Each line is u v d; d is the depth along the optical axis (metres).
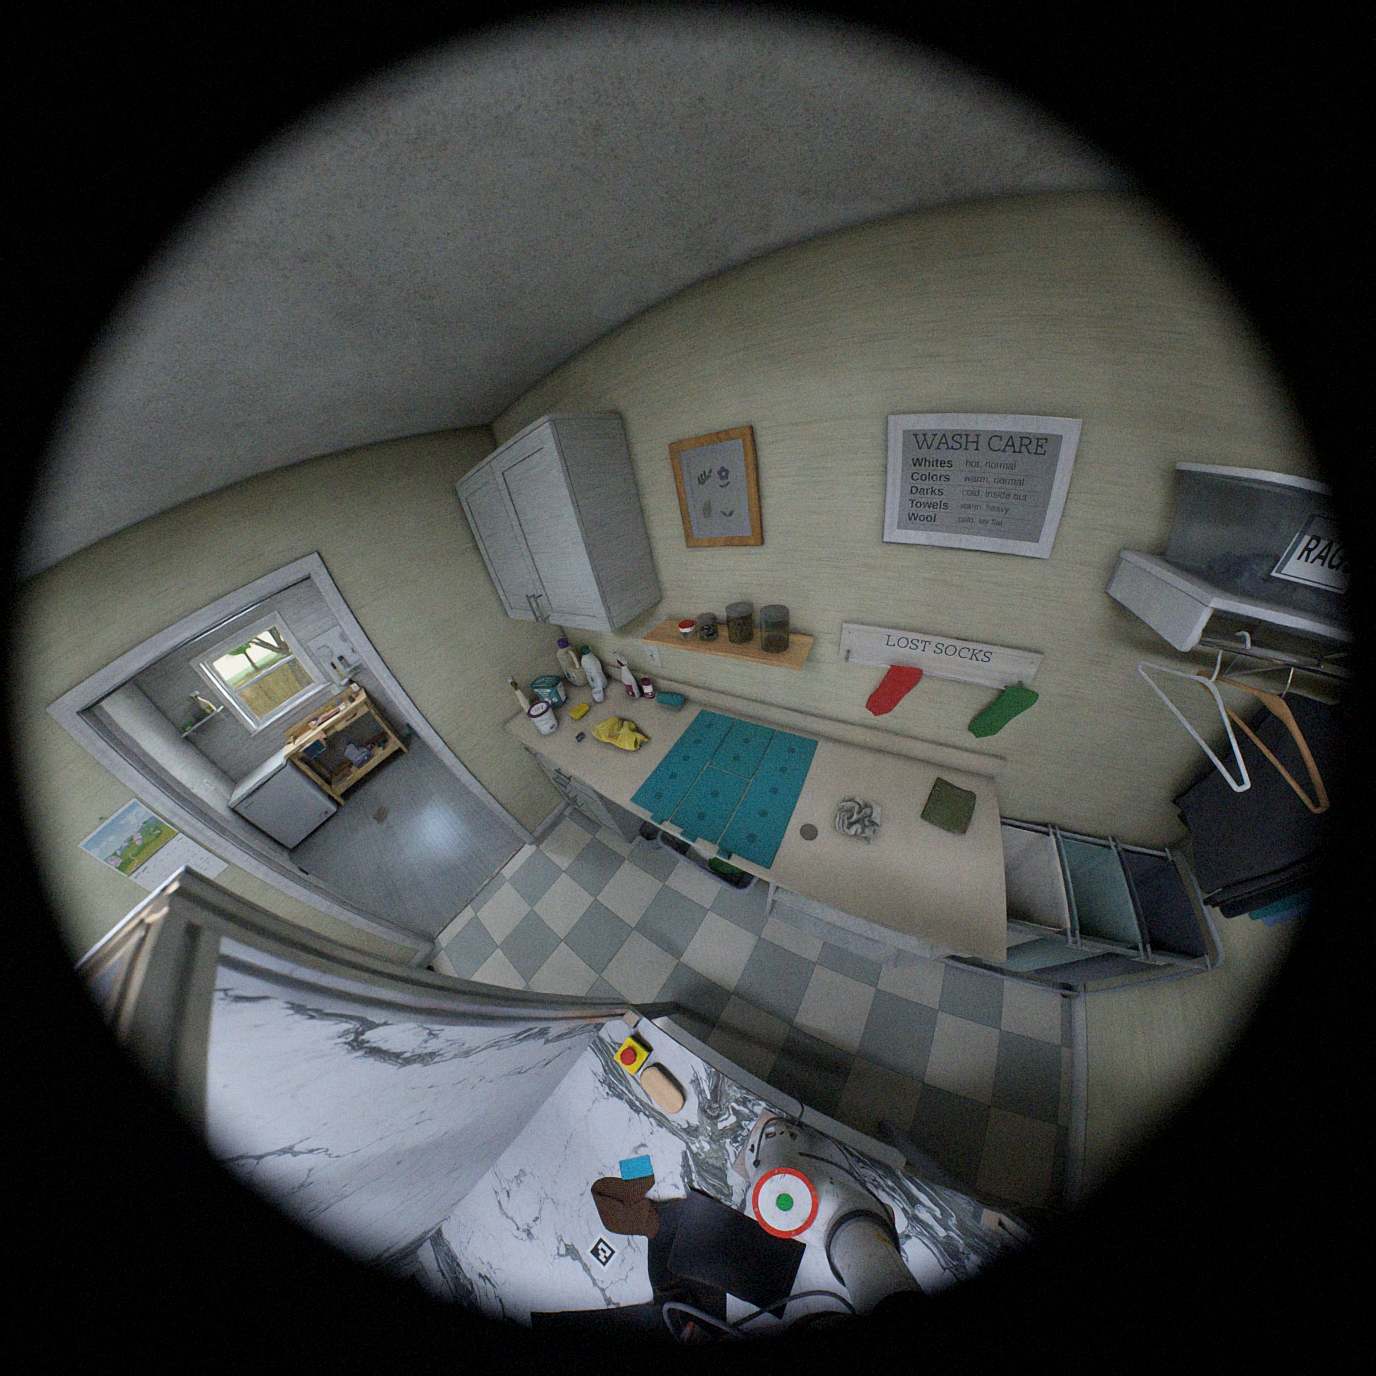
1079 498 0.367
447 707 1.332
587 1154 0.311
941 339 0.368
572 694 1.755
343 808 2.313
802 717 1.175
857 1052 0.731
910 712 0.909
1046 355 0.273
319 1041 0.115
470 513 1.152
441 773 2.615
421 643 1.182
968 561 0.591
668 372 0.705
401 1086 0.167
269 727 1.939
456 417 0.946
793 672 1.104
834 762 1.051
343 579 0.861
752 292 0.481
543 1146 0.318
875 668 0.906
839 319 0.443
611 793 1.129
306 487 0.667
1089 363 0.231
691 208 0.279
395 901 1.517
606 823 1.756
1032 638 0.570
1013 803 0.810
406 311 0.333
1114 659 0.443
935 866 0.659
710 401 0.709
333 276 0.183
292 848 1.867
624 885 1.591
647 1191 0.244
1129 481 0.284
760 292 0.474
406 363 0.490
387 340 0.382
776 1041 0.845
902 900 0.619
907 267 0.311
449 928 1.387
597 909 1.483
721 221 0.313
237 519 0.508
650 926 1.375
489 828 2.030
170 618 0.388
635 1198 0.229
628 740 1.268
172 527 0.347
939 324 0.352
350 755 2.439
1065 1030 0.461
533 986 1.134
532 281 0.393
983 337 0.322
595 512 0.886
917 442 0.513
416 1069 0.188
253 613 1.725
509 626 1.556
